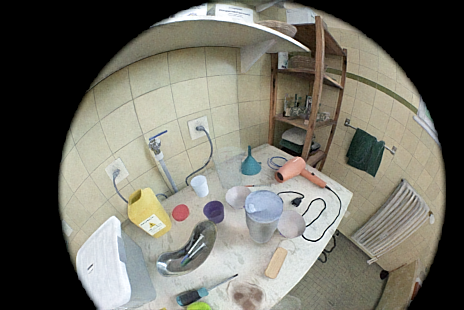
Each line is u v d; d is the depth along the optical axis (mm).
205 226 404
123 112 215
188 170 567
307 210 455
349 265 981
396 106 297
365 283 773
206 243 377
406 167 428
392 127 416
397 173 521
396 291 366
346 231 1201
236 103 521
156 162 428
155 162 424
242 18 126
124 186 354
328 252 1115
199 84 355
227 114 531
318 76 347
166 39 94
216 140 581
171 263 317
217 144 599
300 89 717
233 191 486
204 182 471
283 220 417
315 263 1070
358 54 255
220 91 432
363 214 941
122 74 114
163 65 207
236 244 379
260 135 762
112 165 270
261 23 159
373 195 787
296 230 395
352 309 612
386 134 487
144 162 386
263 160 688
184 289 266
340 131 805
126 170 330
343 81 507
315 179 532
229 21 95
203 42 198
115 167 285
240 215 453
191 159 546
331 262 1049
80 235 165
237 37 201
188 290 266
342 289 815
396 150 465
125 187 360
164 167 428
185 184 597
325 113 657
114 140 241
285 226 409
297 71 397
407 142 350
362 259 987
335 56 406
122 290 107
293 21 175
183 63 250
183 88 326
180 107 370
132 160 340
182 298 226
